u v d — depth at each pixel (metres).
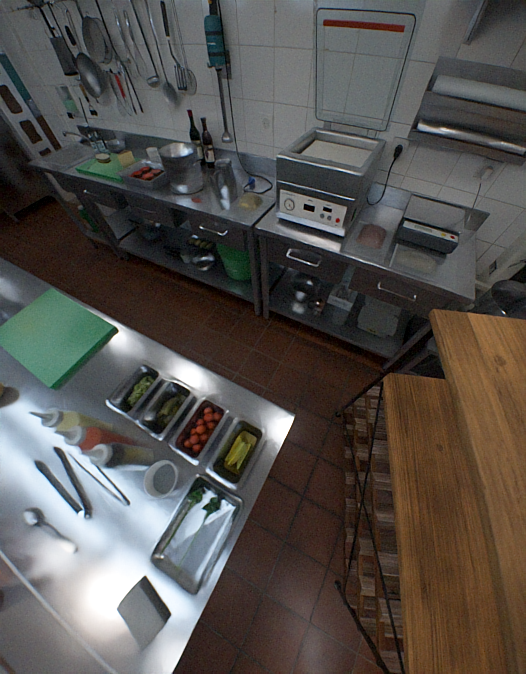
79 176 1.499
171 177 1.254
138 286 2.117
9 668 0.403
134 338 0.839
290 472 1.332
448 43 0.743
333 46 0.888
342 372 1.666
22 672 0.403
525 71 0.703
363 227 1.131
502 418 0.425
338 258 1.071
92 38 1.221
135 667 0.419
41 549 0.517
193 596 0.468
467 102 0.787
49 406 0.704
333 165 0.870
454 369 0.480
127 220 2.351
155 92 1.362
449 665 0.476
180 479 0.596
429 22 0.724
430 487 0.676
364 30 0.813
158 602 0.473
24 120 2.269
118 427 0.674
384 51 0.835
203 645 0.954
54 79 1.578
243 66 1.076
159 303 2.007
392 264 1.000
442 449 0.732
